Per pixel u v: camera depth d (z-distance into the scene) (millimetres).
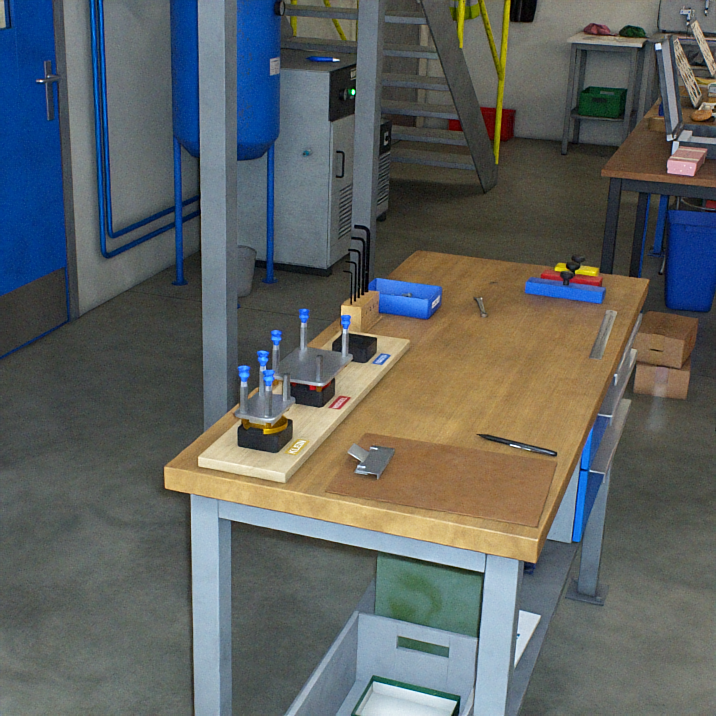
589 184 8077
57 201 4871
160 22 5479
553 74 9424
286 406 1906
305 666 2860
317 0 7264
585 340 2493
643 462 3992
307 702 2172
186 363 4705
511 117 9625
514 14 9268
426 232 6734
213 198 3375
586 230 6898
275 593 3158
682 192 4045
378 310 2576
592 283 2805
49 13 4623
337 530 1839
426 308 2576
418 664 2406
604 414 2502
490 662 1825
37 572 3217
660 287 5885
